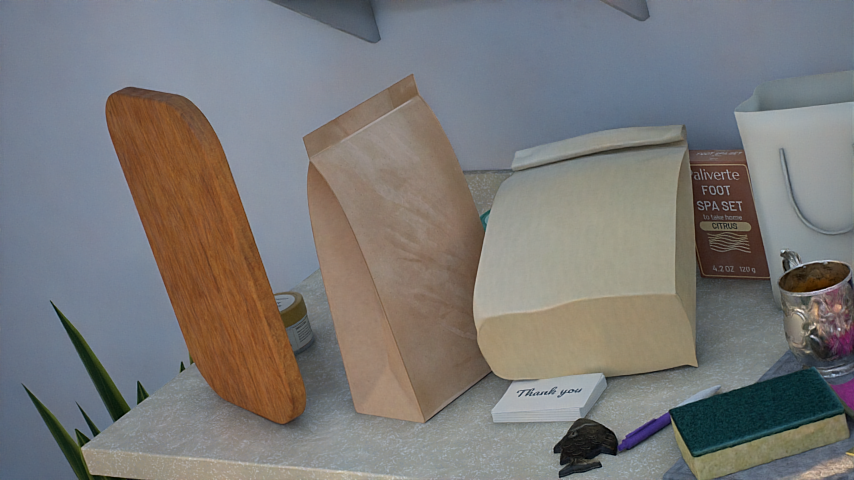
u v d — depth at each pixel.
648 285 2.006
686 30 2.281
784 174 2.054
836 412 1.823
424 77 2.535
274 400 2.194
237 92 2.738
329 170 2.053
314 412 2.226
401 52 2.538
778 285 1.951
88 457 2.311
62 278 3.146
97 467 2.310
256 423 2.241
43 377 3.295
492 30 2.439
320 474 2.089
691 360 2.062
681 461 1.880
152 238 2.288
